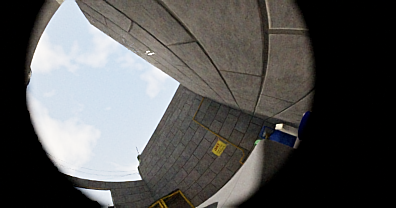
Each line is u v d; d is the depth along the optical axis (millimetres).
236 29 149
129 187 1046
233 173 637
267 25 92
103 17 406
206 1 131
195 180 893
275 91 214
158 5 197
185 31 256
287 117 275
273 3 55
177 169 1227
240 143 850
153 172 1484
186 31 254
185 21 214
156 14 237
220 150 993
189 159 1229
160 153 1722
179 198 691
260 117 737
